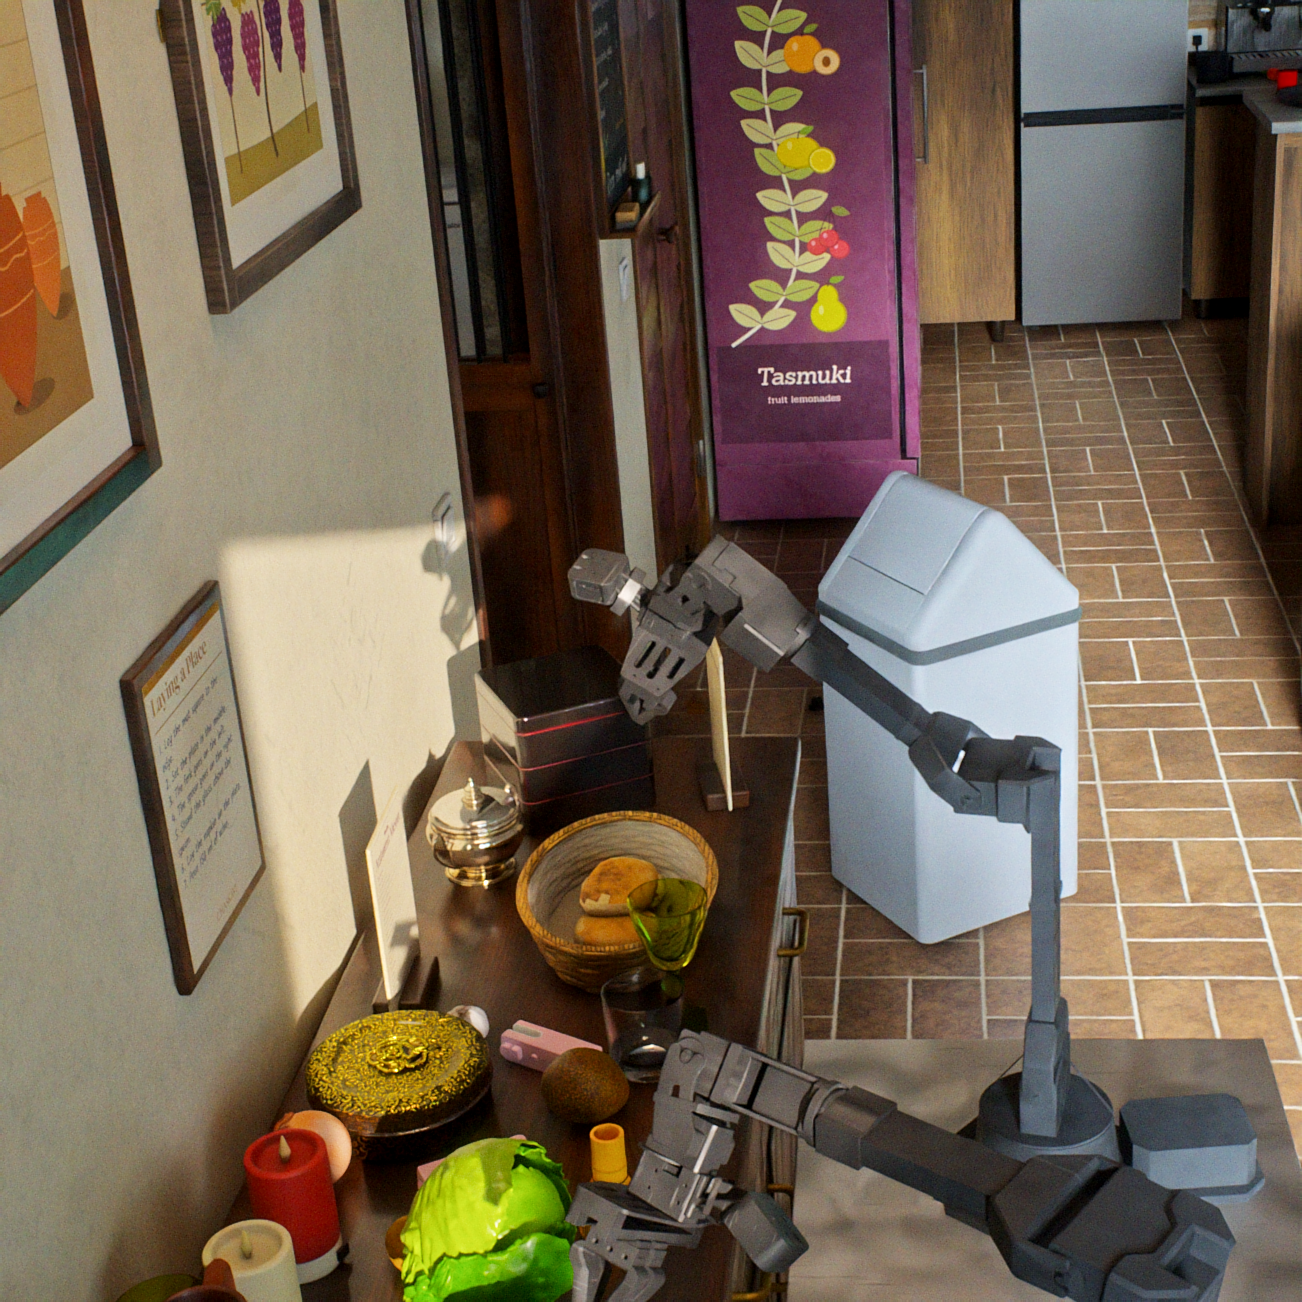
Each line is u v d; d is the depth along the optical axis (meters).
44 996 1.635
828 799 4.592
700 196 5.881
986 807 1.806
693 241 6.009
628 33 4.891
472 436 4.361
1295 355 5.776
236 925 2.075
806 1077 1.377
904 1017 3.776
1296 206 5.619
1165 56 7.609
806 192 5.840
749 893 2.472
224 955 2.039
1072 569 5.763
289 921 2.240
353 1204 1.979
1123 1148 1.990
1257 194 5.867
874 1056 2.199
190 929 1.910
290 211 2.264
